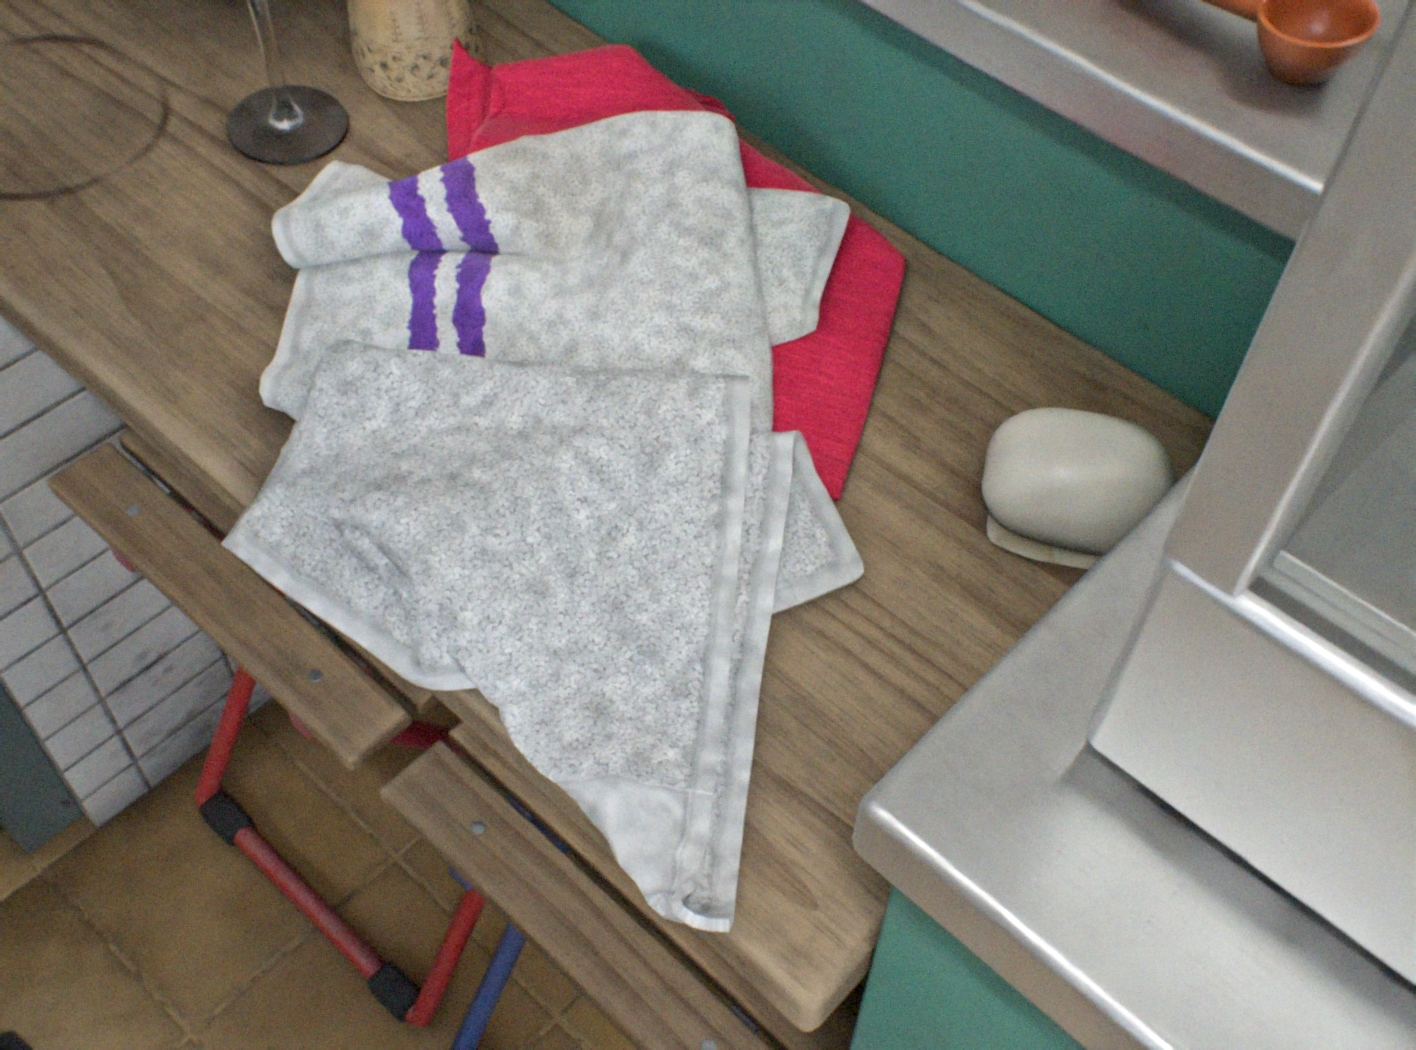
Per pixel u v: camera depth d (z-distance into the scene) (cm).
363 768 142.5
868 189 78.3
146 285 74.1
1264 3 61.6
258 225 76.6
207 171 78.7
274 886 135.9
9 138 79.5
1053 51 63.8
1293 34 63.1
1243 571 35.1
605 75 79.7
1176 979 41.1
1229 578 35.5
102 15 85.3
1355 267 28.5
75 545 116.5
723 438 64.5
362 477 62.7
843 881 57.5
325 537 64.8
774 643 63.4
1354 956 41.7
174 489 105.7
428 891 135.8
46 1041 128.3
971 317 74.3
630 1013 85.4
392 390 64.5
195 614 99.7
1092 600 48.0
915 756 44.7
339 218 71.8
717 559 63.5
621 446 63.6
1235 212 64.0
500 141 77.9
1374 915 39.2
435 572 59.9
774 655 63.0
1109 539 64.6
